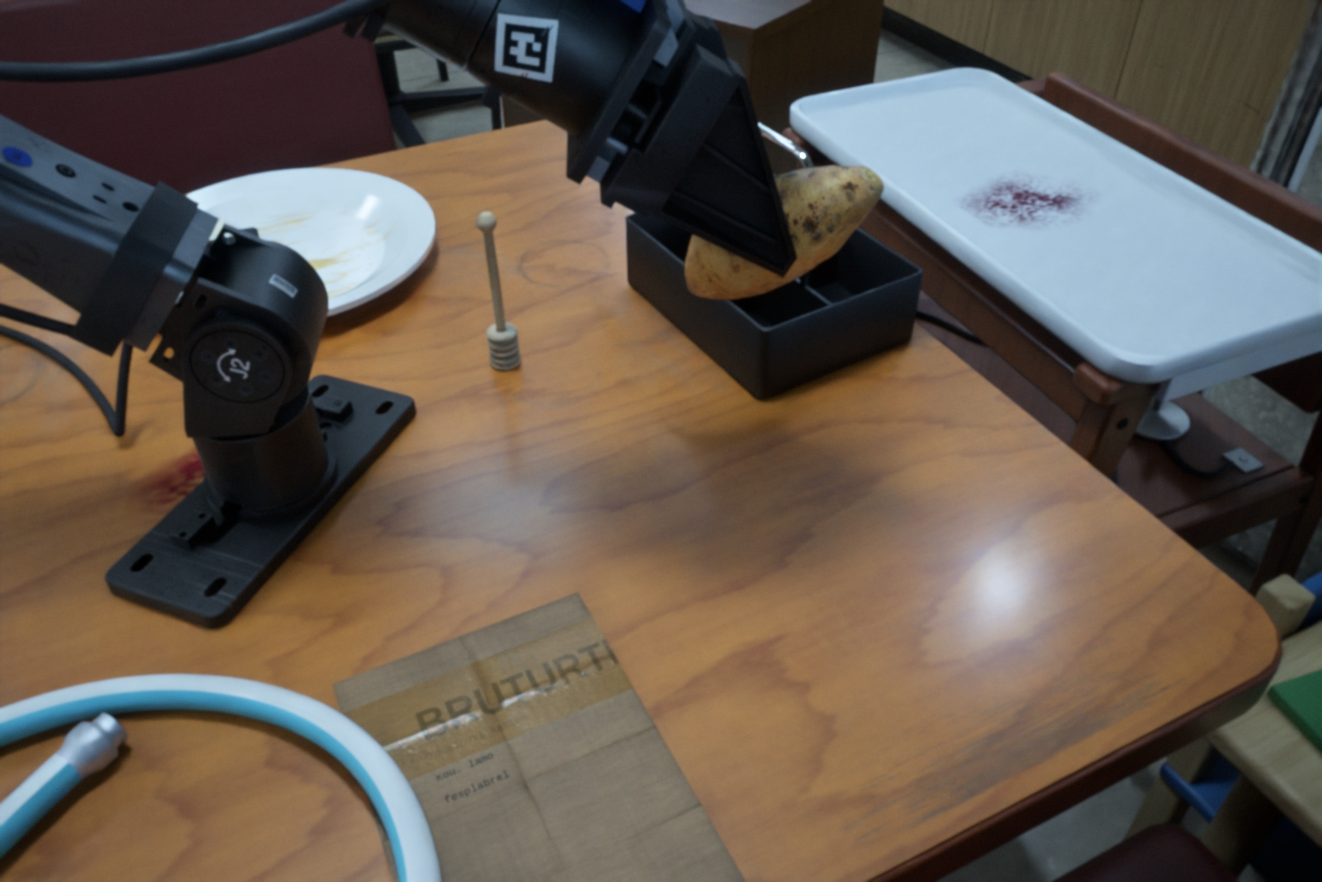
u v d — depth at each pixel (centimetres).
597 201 86.5
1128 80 246.7
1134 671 49.9
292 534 55.8
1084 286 80.0
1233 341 71.9
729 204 45.3
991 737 47.1
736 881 41.6
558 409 65.5
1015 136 100.6
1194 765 95.8
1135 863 73.6
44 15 99.6
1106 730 47.4
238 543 55.2
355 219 83.4
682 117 40.9
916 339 71.0
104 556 56.1
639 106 41.6
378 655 50.9
